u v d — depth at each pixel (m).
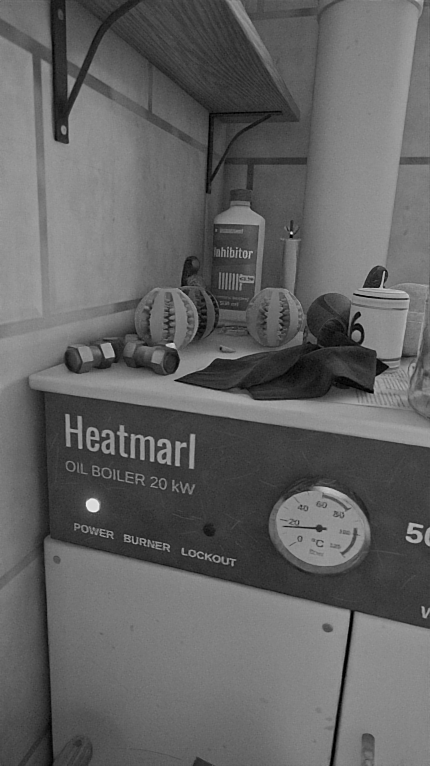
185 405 0.405
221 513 0.423
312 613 0.419
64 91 0.453
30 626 0.511
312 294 0.738
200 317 0.617
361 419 0.368
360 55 0.642
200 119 0.788
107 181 0.548
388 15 0.629
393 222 0.865
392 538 0.383
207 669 0.466
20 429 0.458
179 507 0.434
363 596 0.401
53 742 0.554
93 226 0.533
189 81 0.667
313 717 0.443
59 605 0.503
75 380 0.435
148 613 0.471
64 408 0.446
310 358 0.446
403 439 0.360
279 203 0.913
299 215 0.908
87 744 0.483
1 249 0.407
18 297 0.433
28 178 0.427
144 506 0.444
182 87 0.694
